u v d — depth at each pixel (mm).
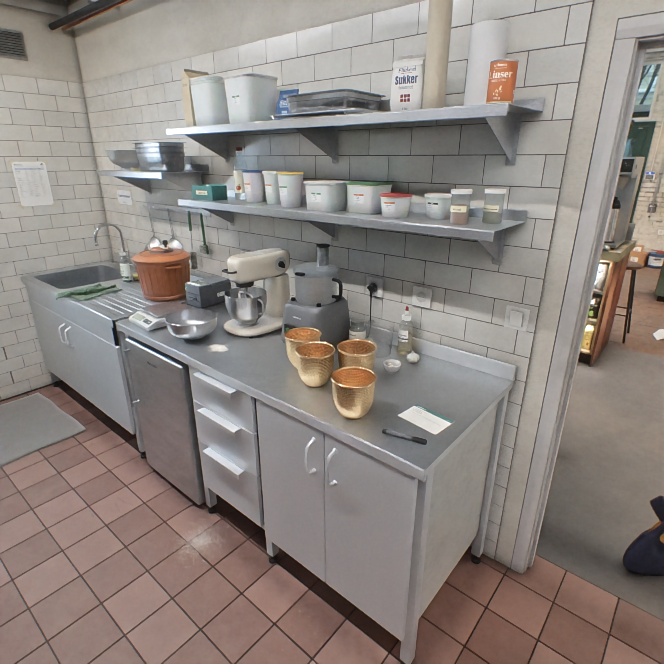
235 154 2374
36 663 1593
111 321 2333
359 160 1881
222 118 2086
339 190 1773
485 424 1626
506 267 1602
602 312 3677
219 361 1852
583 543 2088
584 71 1304
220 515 2252
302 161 2085
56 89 3126
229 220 2527
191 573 1938
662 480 2496
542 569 1957
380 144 1796
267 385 1657
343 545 1558
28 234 3202
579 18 1272
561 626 1718
